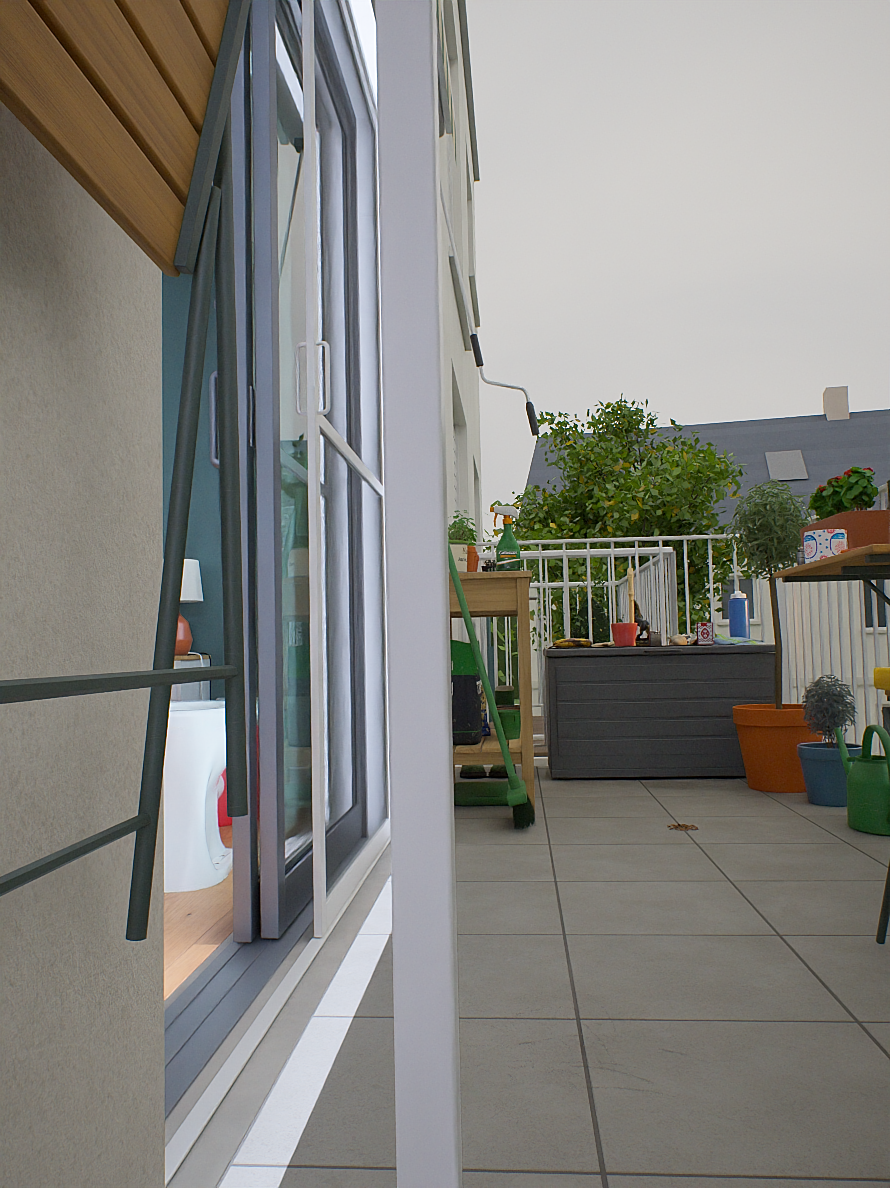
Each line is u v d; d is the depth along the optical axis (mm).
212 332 4392
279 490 1838
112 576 747
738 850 2433
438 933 180
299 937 1768
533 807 2988
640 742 3723
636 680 3742
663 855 2394
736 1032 1302
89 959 690
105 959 717
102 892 715
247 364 1800
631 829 2738
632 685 3739
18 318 615
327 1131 1059
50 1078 629
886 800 2573
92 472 717
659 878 2162
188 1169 987
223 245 725
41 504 638
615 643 3818
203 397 4377
